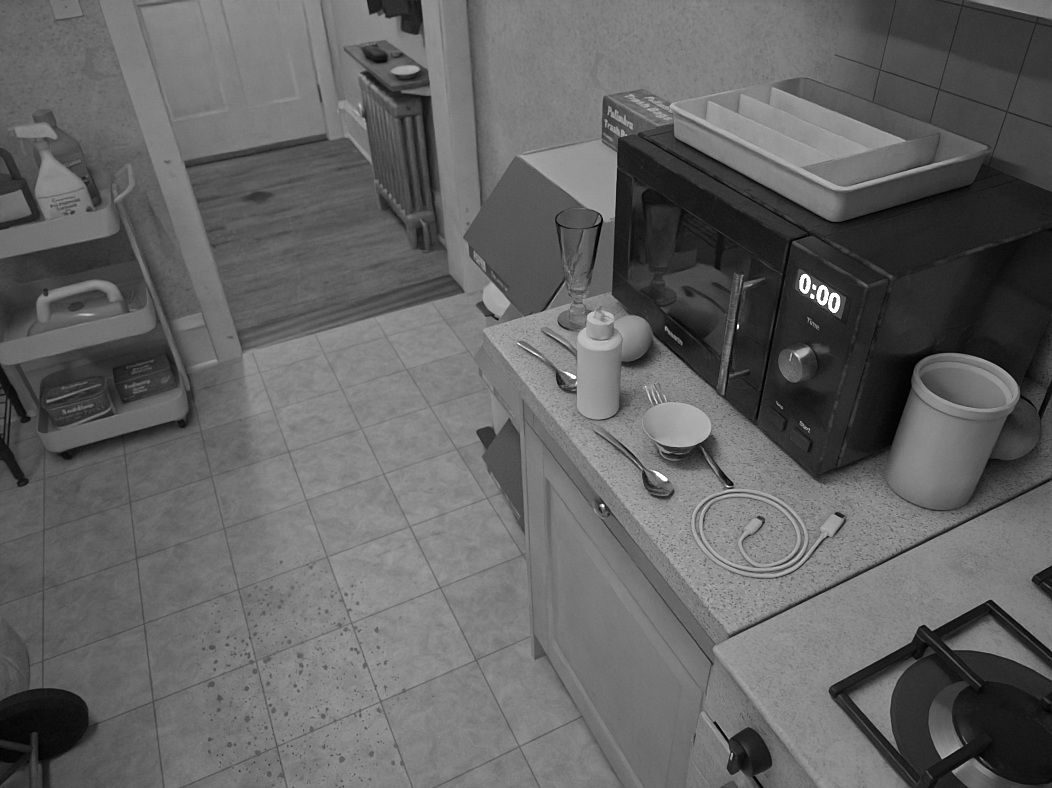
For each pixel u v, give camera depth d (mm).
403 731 1661
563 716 1675
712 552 853
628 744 1348
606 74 1865
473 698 1716
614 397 1023
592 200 1455
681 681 1064
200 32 3908
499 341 1193
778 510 902
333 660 1803
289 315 2992
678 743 1143
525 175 1590
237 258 3374
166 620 1906
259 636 1861
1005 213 871
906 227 852
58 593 1982
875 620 775
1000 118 1015
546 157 1628
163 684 1768
